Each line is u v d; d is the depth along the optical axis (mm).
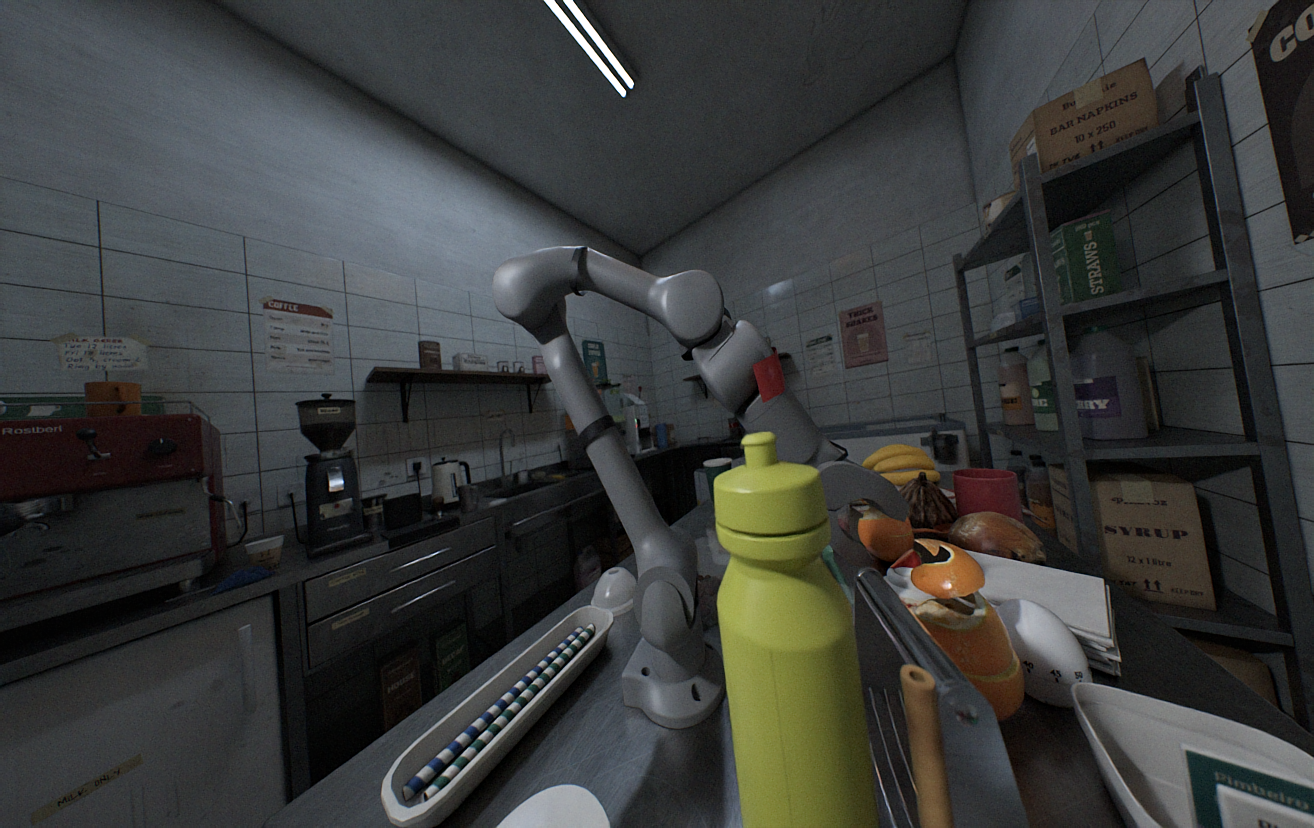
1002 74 1476
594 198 2670
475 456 1914
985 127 1698
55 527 802
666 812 223
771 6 1576
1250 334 667
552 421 2415
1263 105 618
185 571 847
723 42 1696
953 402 2035
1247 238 669
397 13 1383
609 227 3086
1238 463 740
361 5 1341
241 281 1248
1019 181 963
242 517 1187
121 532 871
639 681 311
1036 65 1240
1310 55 550
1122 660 277
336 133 1541
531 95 1798
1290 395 635
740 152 2444
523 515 1545
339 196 1524
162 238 1113
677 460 3501
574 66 1692
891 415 2246
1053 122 850
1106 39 929
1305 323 600
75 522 823
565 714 316
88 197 1011
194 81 1208
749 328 298
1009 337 1238
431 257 1834
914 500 585
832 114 2245
